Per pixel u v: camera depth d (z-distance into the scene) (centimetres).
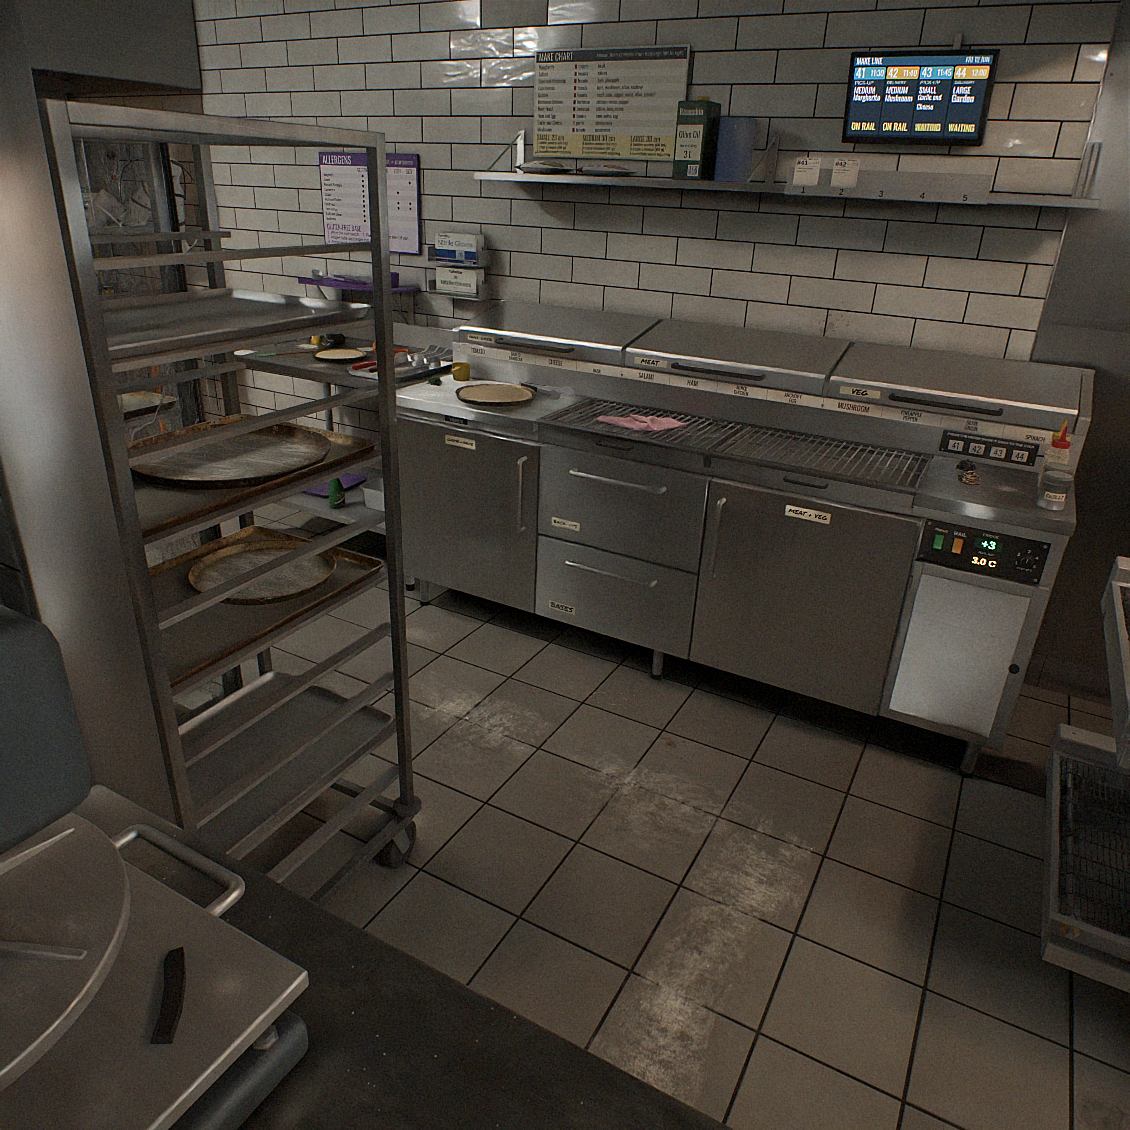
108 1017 68.5
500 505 299.1
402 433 309.8
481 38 327.3
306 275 413.0
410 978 82.6
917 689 249.3
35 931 63.1
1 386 94.7
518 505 289.5
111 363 113.8
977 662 237.5
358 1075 73.3
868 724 281.6
